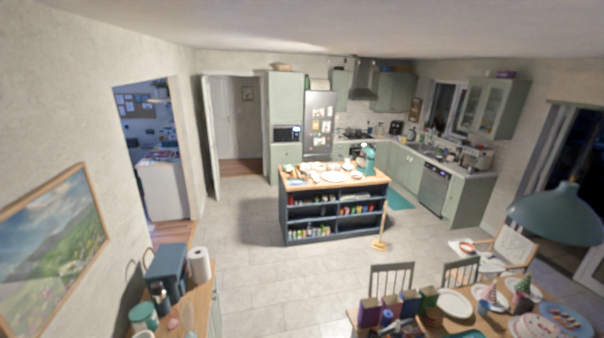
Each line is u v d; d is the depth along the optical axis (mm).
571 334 1564
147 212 4016
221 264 3043
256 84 5859
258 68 4627
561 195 1198
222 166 5897
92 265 1191
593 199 5011
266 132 5127
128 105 4338
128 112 4379
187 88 3568
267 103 4650
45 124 965
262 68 4644
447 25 1098
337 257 3226
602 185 5647
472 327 1608
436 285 2864
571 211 1146
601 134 7719
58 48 1061
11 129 822
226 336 2246
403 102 5279
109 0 870
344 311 2518
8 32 834
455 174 3630
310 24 1217
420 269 3085
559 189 1214
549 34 1232
